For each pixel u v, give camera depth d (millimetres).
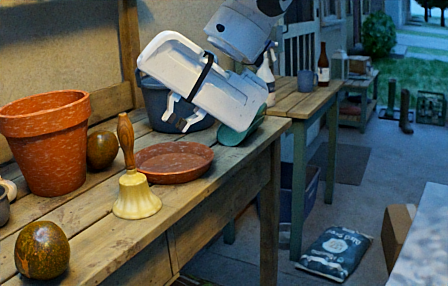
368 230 1947
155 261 631
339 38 3867
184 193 659
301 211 1667
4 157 824
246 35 535
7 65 857
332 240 1755
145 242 545
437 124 3468
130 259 572
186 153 810
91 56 1112
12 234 538
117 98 1152
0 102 857
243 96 594
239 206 894
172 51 543
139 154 776
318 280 1620
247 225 2104
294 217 1685
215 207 792
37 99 723
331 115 2066
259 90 610
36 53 933
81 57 1078
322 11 3132
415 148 2966
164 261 655
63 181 652
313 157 2922
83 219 584
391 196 2264
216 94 578
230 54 566
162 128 955
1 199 536
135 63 1177
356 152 2960
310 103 1614
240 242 1954
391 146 3043
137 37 1165
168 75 549
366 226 1986
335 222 2058
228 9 536
